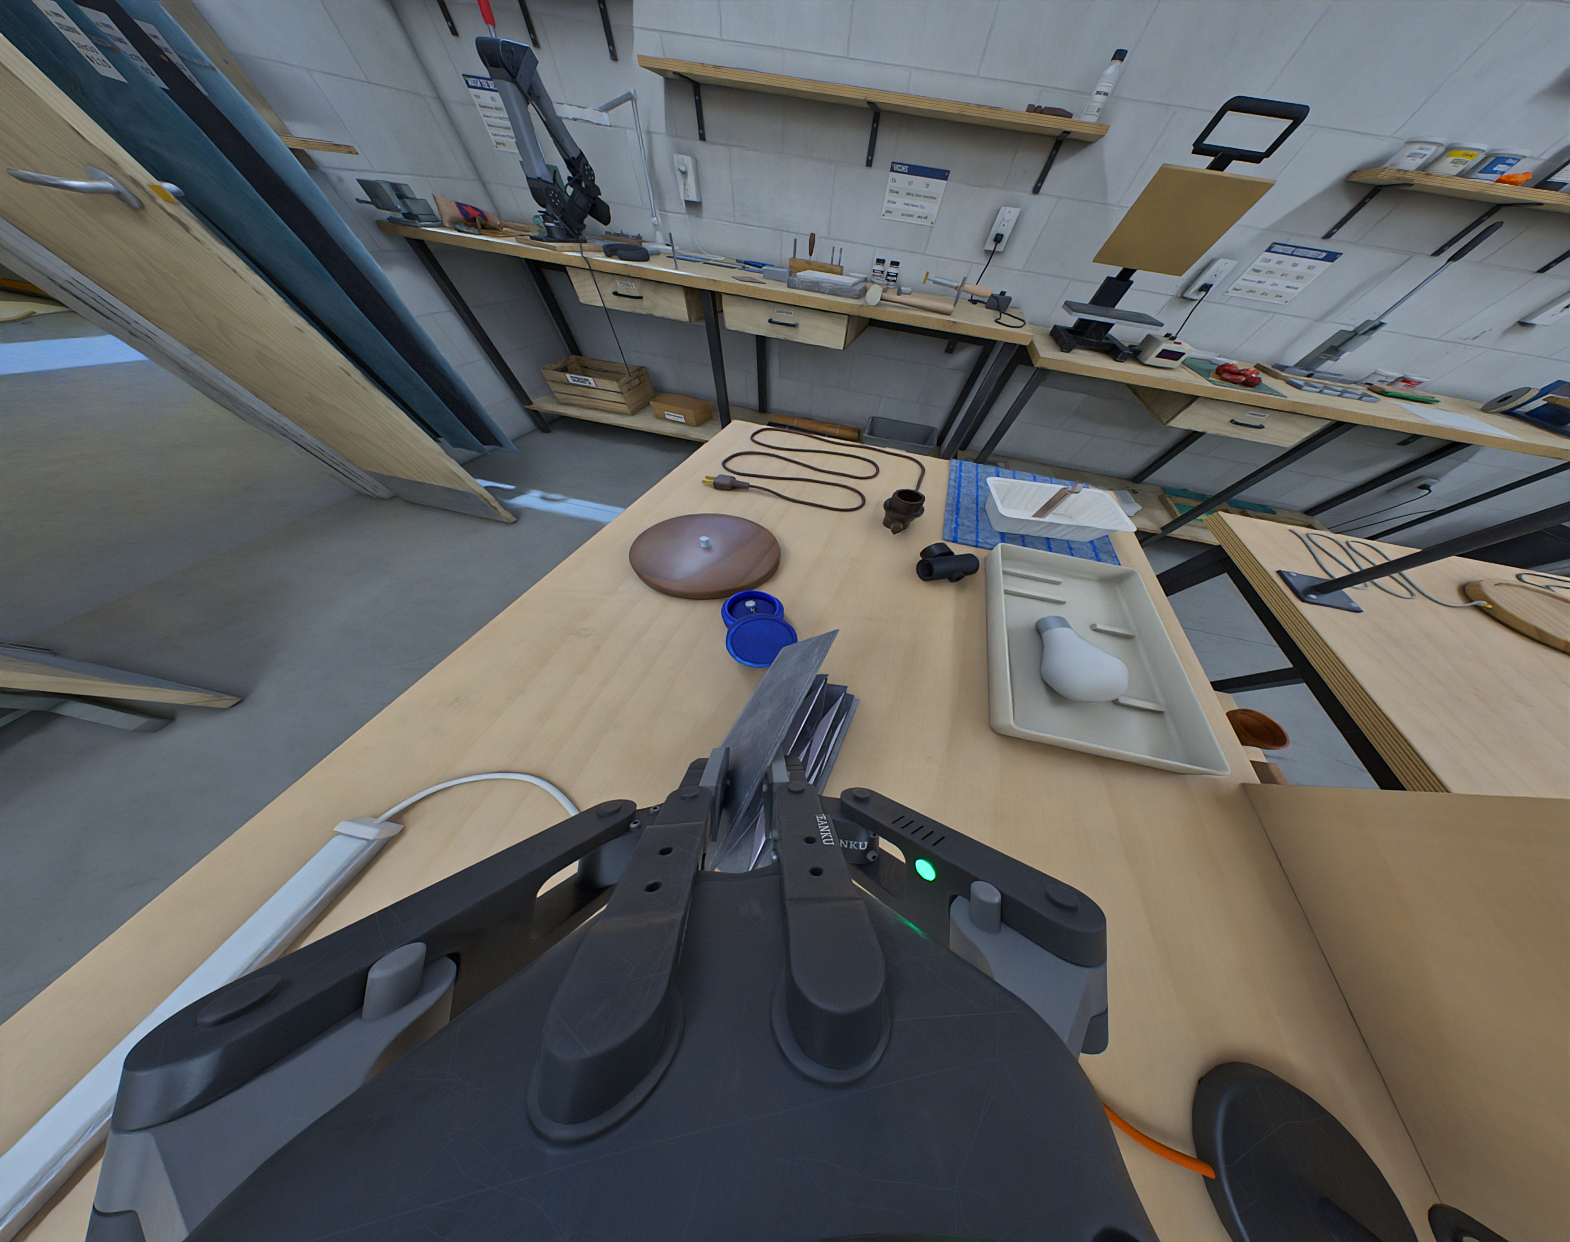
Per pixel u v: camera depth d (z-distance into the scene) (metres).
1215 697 0.305
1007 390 1.716
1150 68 0.934
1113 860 0.216
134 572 1.139
